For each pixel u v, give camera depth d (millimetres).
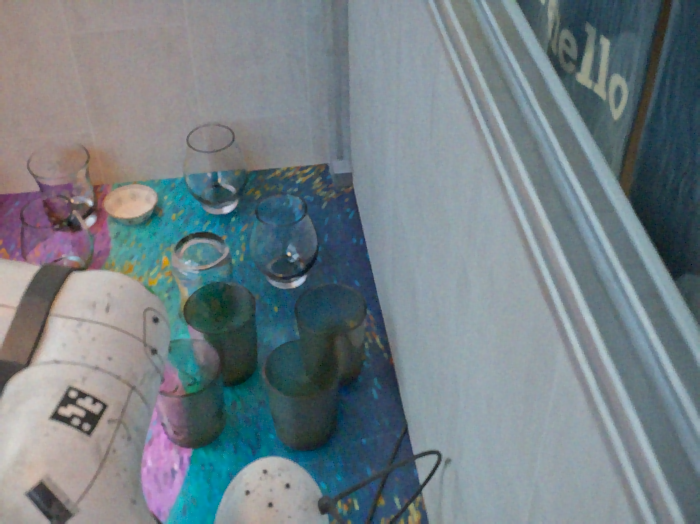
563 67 754
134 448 486
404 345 983
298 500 639
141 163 1331
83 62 1211
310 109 1308
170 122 1291
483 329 607
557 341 451
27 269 533
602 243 347
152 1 1168
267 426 1027
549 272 361
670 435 281
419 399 917
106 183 1346
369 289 1181
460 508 757
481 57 442
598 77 718
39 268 533
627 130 655
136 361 510
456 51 482
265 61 1247
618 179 667
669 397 301
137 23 1185
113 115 1271
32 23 1166
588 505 430
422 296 835
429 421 869
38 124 1265
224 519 635
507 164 411
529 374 508
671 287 328
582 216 366
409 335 939
